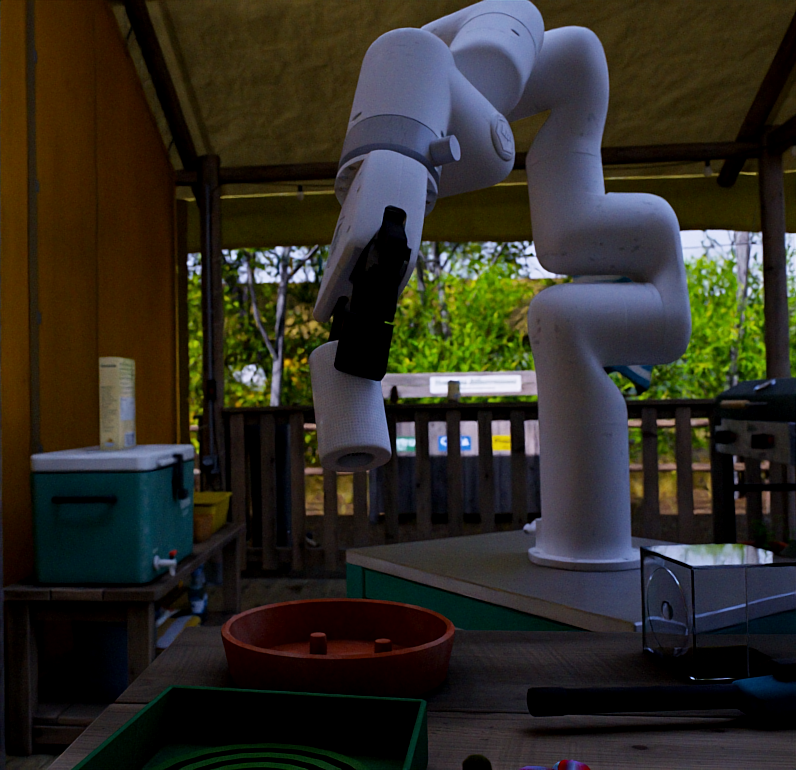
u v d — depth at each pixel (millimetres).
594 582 876
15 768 2277
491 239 4824
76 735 2348
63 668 2948
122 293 3674
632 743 471
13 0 2689
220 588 4478
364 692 524
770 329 4277
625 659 622
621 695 491
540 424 996
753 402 2643
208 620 3395
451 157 629
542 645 661
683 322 958
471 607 891
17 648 2362
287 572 4822
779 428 2498
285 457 4892
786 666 495
